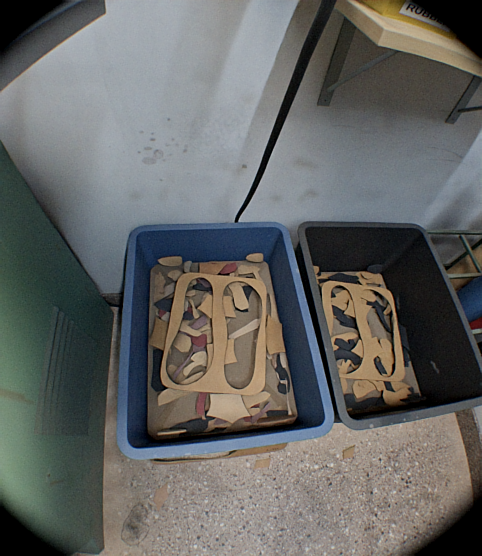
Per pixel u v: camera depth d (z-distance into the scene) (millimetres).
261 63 434
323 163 631
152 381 616
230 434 615
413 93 490
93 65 403
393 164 647
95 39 370
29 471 465
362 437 993
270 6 359
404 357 765
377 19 217
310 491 893
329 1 169
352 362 744
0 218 448
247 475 903
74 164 562
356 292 822
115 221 729
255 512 849
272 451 938
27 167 548
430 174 682
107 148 541
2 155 445
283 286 707
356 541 818
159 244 713
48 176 577
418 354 770
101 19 346
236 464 917
